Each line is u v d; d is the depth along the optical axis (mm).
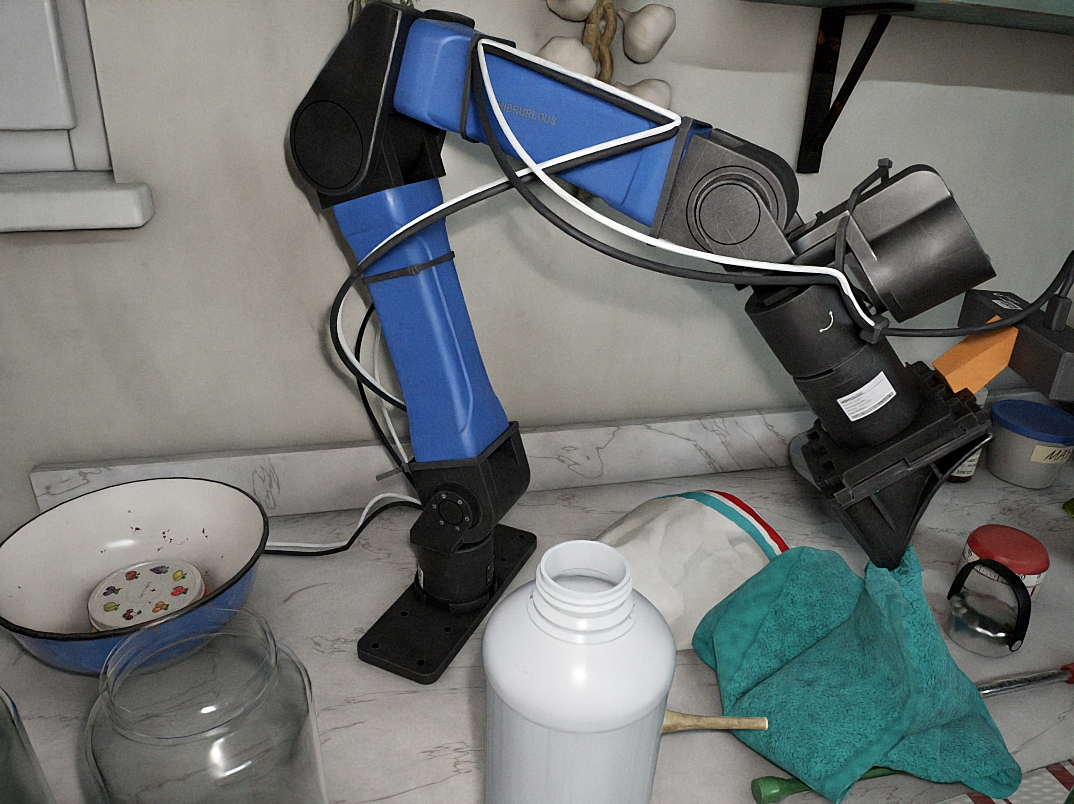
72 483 654
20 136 610
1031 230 816
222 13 548
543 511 746
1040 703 527
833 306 389
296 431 707
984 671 557
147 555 615
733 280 345
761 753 469
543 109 412
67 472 649
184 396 666
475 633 582
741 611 534
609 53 612
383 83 422
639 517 645
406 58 424
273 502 711
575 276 709
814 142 691
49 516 567
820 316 390
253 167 600
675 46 639
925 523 747
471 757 475
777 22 651
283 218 622
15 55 567
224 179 598
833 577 546
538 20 604
